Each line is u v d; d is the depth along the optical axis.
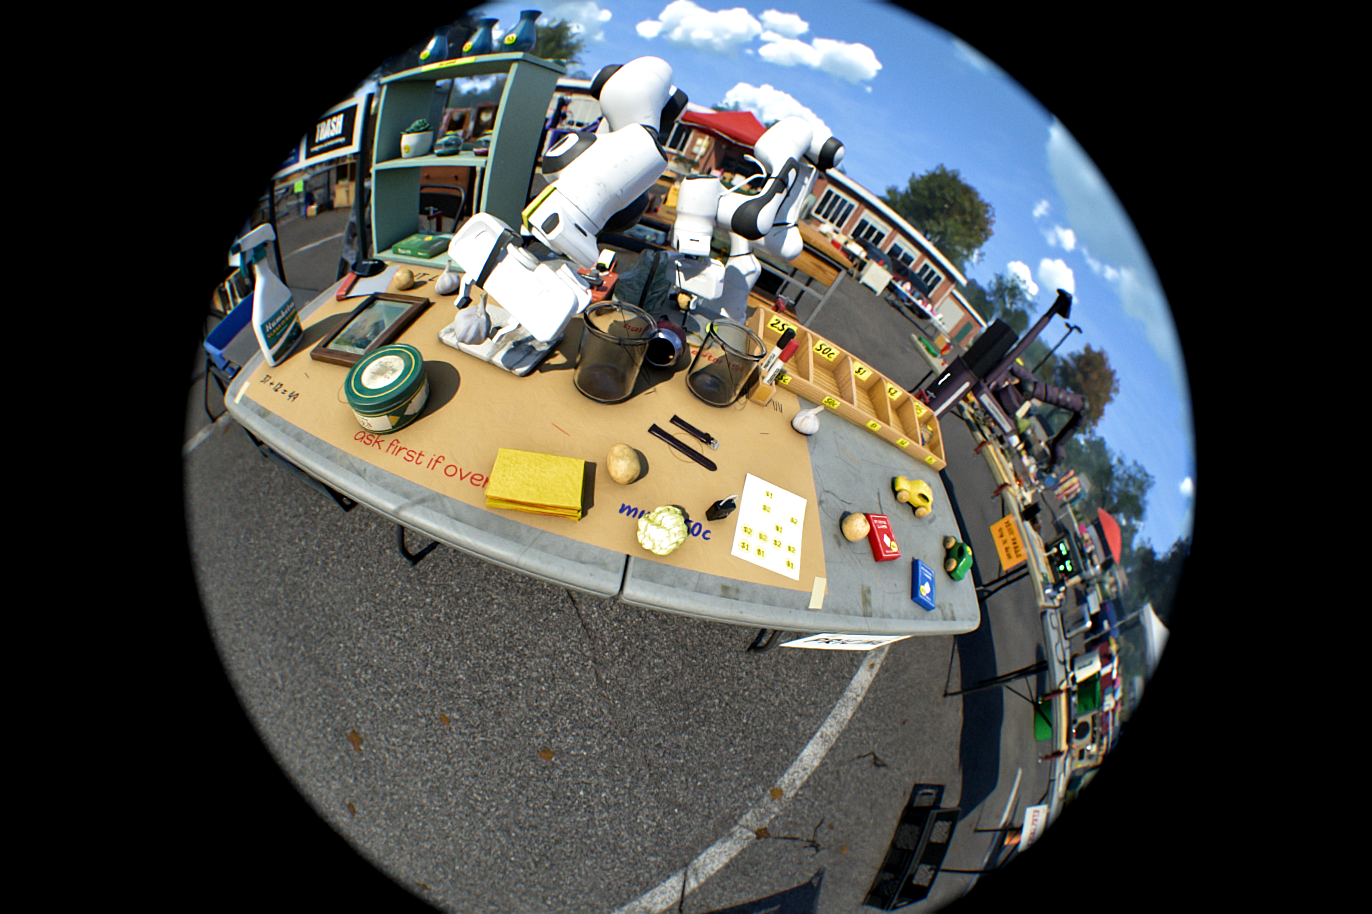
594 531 0.374
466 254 0.285
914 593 0.508
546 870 0.389
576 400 0.474
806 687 1.064
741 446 0.553
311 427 0.257
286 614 0.435
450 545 0.321
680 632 1.043
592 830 0.541
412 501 0.295
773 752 0.870
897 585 0.515
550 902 0.296
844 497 0.589
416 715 0.549
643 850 0.536
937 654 1.386
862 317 4.977
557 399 0.461
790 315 1.834
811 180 0.663
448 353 0.426
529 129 0.388
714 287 0.650
